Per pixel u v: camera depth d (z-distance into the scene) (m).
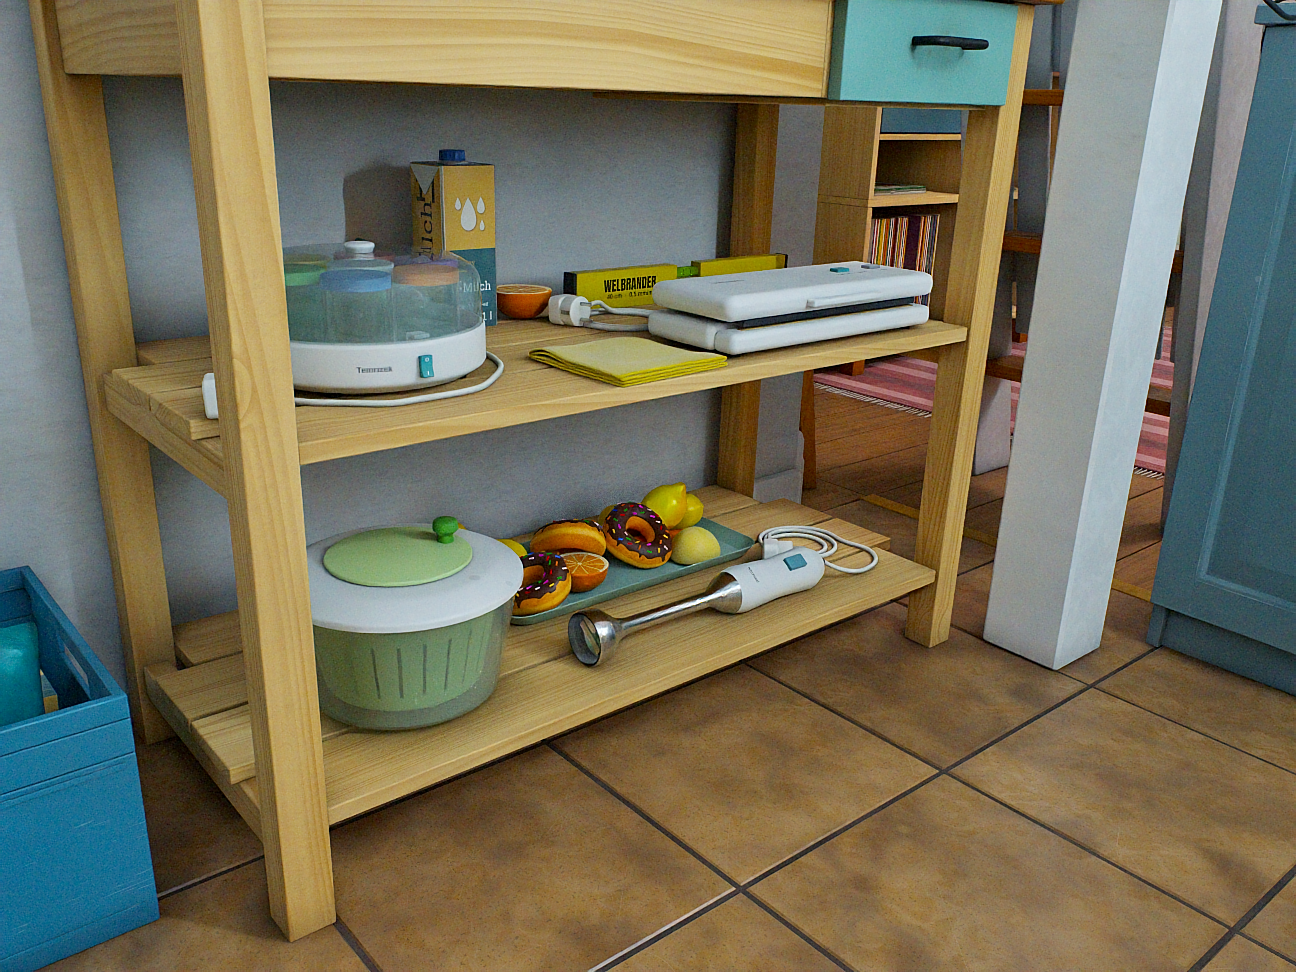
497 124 1.422
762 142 1.639
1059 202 1.374
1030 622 1.526
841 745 1.327
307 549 1.152
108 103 1.130
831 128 2.945
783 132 1.752
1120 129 1.298
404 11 0.831
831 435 2.566
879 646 1.572
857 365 3.103
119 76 1.129
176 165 1.188
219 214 0.776
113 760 0.945
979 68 1.263
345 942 0.996
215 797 1.193
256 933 1.004
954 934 1.029
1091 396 1.392
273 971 0.961
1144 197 1.304
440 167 1.234
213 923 1.014
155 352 1.151
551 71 0.926
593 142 1.525
